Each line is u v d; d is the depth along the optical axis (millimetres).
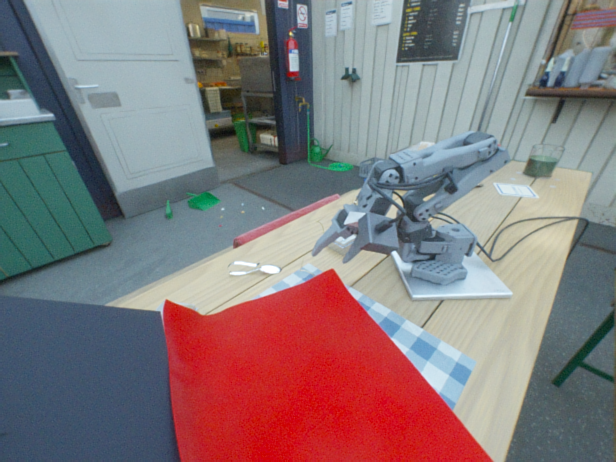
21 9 1665
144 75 2126
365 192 382
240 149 4452
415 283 431
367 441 257
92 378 221
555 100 1967
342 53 3031
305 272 479
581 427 915
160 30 2106
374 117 3066
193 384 290
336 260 508
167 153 2447
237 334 368
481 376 310
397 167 354
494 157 352
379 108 2979
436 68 2433
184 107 2431
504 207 674
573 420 934
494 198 722
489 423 269
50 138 1549
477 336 356
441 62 2374
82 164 2130
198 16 4781
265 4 2762
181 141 2507
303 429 268
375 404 286
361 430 265
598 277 1547
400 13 2448
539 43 1922
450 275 419
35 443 168
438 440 256
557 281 441
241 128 4030
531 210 656
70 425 186
